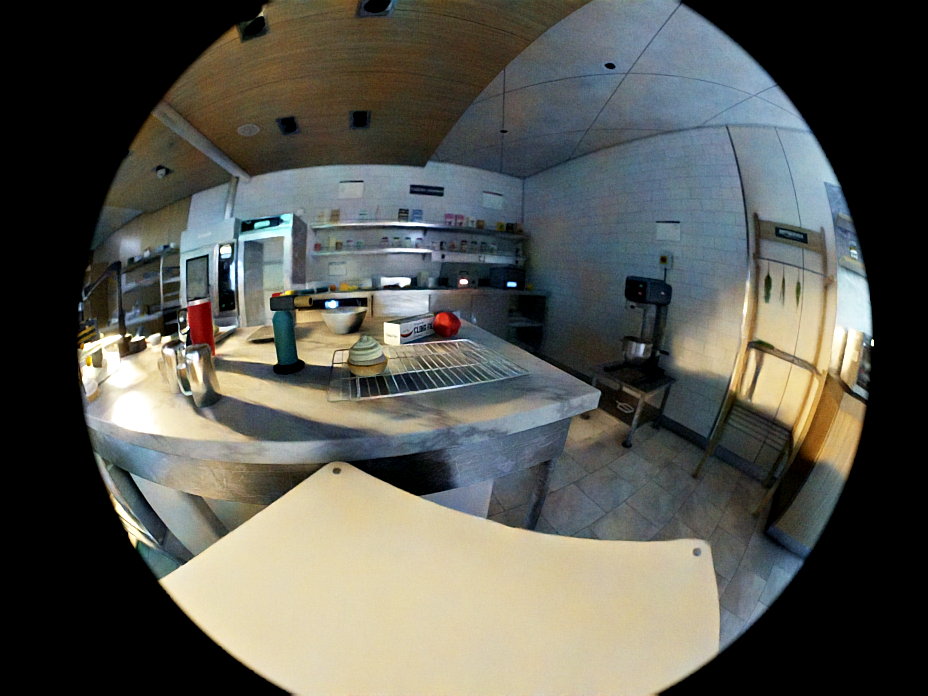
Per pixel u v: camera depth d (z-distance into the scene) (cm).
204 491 22.5
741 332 108.2
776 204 57.7
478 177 306.0
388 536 17.3
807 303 51.3
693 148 106.4
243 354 54.3
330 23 30.4
